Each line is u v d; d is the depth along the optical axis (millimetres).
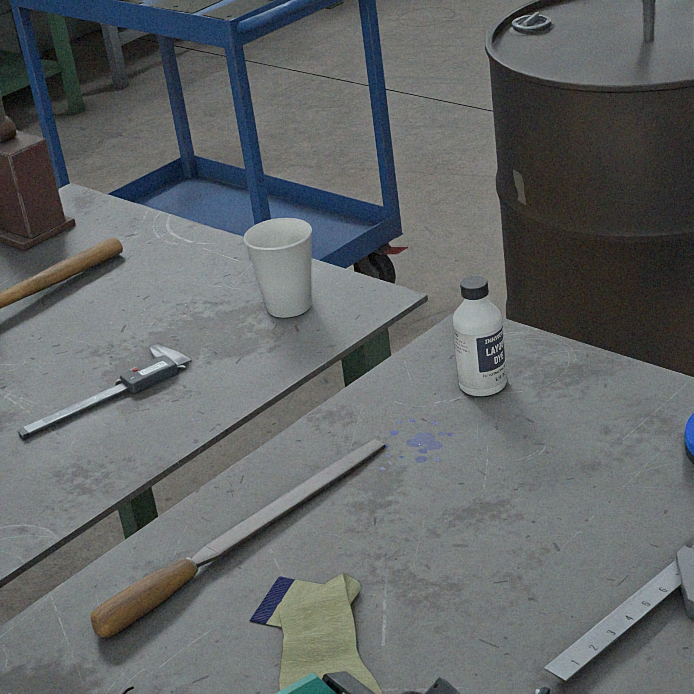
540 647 1356
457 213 4184
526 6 2936
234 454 3274
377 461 1642
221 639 1419
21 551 1579
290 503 1576
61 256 2194
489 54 2729
